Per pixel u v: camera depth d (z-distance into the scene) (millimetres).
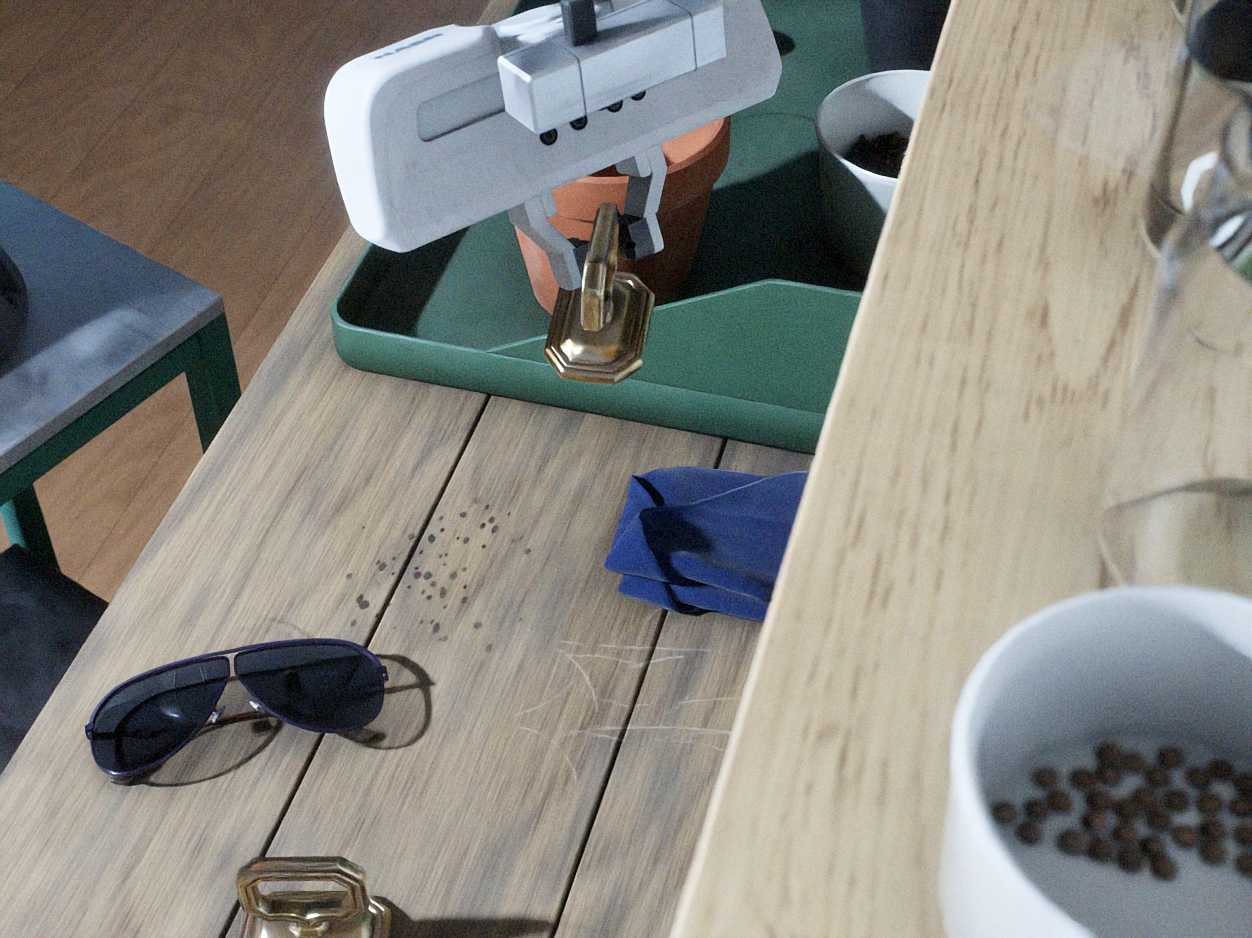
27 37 2991
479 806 877
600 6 768
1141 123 556
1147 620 364
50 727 915
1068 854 367
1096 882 362
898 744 394
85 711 922
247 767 896
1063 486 448
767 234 1182
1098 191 532
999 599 422
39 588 1706
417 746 903
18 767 898
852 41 1344
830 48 1337
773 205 1204
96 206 2662
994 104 565
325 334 1125
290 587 979
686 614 961
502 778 889
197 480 1037
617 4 778
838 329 973
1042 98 567
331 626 959
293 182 2697
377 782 888
